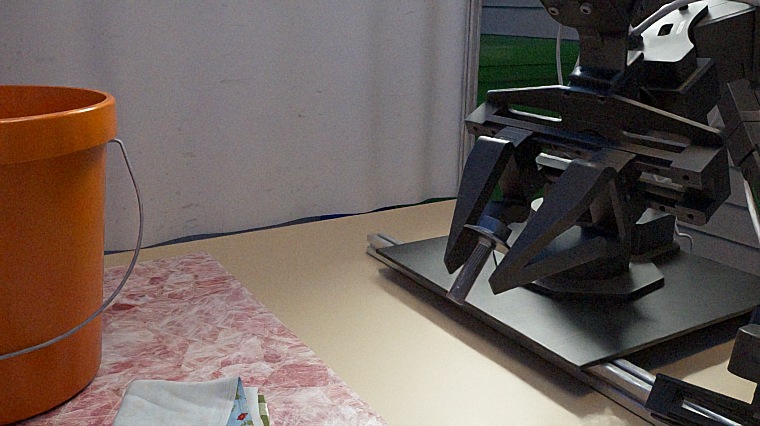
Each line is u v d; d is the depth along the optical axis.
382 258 1.028
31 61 0.942
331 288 0.935
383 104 1.249
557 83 2.353
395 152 1.290
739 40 0.407
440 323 0.837
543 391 0.694
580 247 0.349
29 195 0.564
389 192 1.306
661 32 0.412
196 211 1.130
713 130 0.329
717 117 0.630
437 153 1.351
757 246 2.107
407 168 1.309
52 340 0.608
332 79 1.190
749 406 0.434
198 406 0.624
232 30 1.072
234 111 1.106
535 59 2.253
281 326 0.819
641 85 0.383
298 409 0.654
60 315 0.622
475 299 0.817
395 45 1.232
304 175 1.216
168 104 1.059
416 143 1.301
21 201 0.561
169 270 0.983
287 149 1.178
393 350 0.771
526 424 0.639
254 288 0.931
